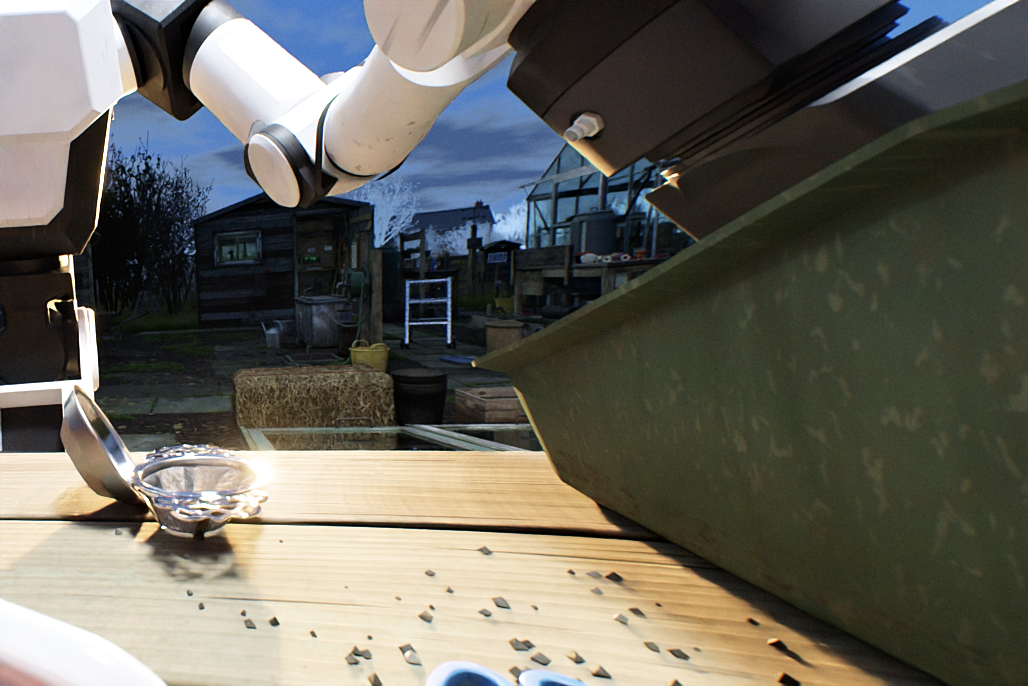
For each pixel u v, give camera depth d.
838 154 0.237
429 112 0.407
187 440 3.512
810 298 0.189
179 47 0.676
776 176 0.255
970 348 0.163
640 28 0.254
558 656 0.201
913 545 0.183
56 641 0.112
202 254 11.179
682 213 0.294
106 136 0.703
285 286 10.959
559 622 0.219
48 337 0.763
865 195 0.172
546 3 0.280
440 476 0.364
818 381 0.192
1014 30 0.222
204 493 0.282
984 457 0.166
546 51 0.277
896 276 0.172
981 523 0.169
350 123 0.455
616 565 0.257
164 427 3.860
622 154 0.275
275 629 0.219
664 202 0.297
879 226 0.173
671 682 0.189
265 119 0.586
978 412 0.165
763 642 0.211
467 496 0.332
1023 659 0.171
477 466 0.378
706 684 0.191
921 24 0.238
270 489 0.358
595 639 0.210
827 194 0.173
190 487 0.338
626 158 0.274
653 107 0.258
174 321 12.347
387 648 0.206
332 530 0.297
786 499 0.209
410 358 5.995
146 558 0.280
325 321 6.554
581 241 7.341
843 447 0.191
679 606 0.229
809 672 0.199
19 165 0.668
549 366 0.303
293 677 0.194
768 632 0.216
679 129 0.255
